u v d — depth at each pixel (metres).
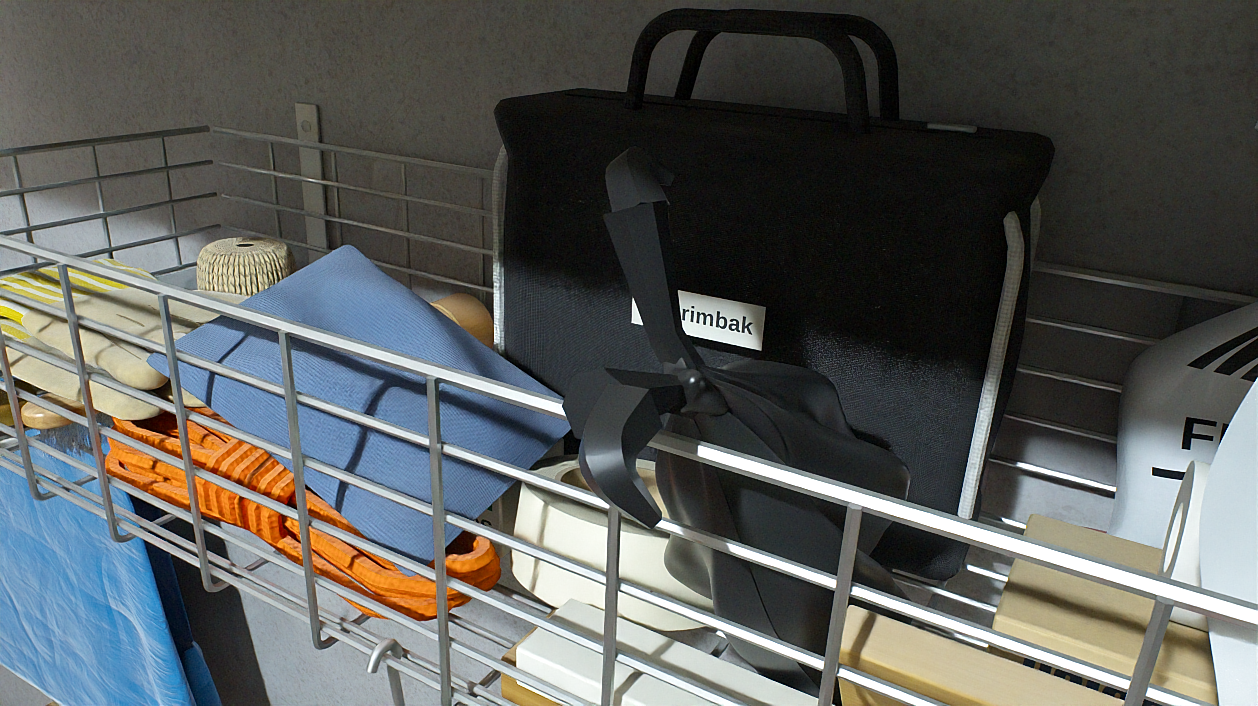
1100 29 0.454
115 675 1.000
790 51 0.536
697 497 0.314
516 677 0.346
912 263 0.420
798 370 0.345
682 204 0.461
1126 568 0.221
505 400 0.306
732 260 0.453
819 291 0.439
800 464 0.322
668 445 0.276
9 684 1.511
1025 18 0.469
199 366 0.393
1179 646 0.315
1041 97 0.476
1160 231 0.467
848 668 0.270
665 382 0.279
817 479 0.255
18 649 1.132
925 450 0.440
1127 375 0.436
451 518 0.338
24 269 0.690
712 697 0.299
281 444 0.407
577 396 0.253
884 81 0.468
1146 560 0.363
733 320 0.441
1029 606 0.333
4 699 1.546
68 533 0.954
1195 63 0.438
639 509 0.232
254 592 0.425
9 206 1.045
